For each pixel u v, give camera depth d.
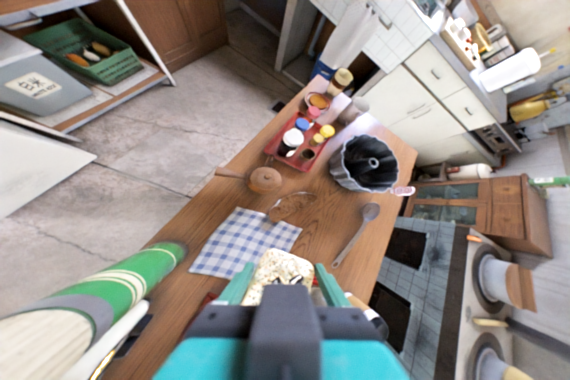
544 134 1.010
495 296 0.707
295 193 0.361
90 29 0.664
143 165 0.799
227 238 0.295
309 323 0.054
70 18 0.675
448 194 1.189
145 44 0.674
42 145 0.521
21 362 0.075
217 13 0.900
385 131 0.569
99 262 0.676
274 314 0.058
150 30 0.700
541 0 0.724
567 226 0.850
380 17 0.721
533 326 0.743
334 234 0.398
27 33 0.618
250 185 0.282
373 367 0.052
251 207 0.325
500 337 0.715
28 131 0.599
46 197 0.648
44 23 0.633
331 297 0.103
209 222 0.289
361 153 0.468
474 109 0.946
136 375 0.219
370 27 0.735
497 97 0.940
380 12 0.706
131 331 0.189
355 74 1.377
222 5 0.886
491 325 0.658
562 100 1.017
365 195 0.468
